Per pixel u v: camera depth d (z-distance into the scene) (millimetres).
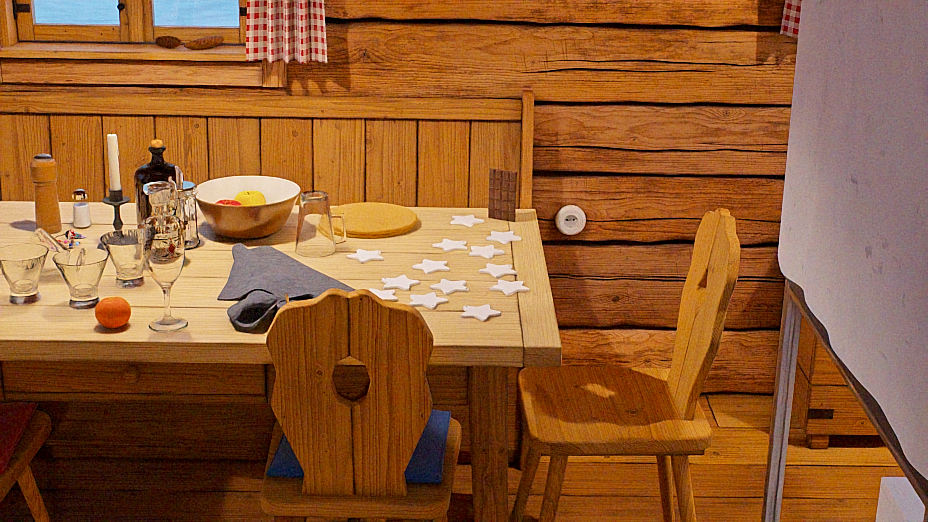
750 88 3741
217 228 2960
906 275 1850
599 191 3836
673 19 3678
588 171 3820
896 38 1905
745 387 4046
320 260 2858
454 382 2568
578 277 3928
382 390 2417
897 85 1900
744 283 3938
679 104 3803
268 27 3511
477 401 2552
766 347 4002
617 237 3888
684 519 2867
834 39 2205
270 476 2575
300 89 3729
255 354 2439
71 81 3697
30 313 2545
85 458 3609
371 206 3163
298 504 2505
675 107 3775
